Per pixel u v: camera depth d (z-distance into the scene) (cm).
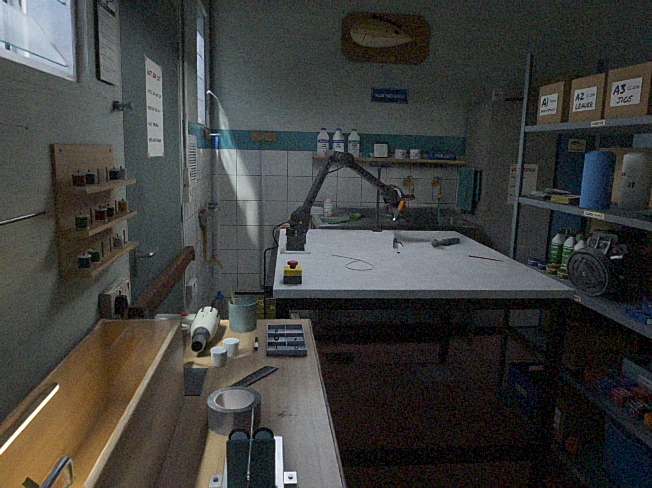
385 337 321.6
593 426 212.1
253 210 389.2
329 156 243.4
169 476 81.1
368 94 382.5
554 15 386.8
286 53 370.1
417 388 294.4
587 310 227.2
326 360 330.2
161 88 209.4
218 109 372.2
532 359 340.2
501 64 389.5
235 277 397.6
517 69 391.6
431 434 245.6
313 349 136.2
